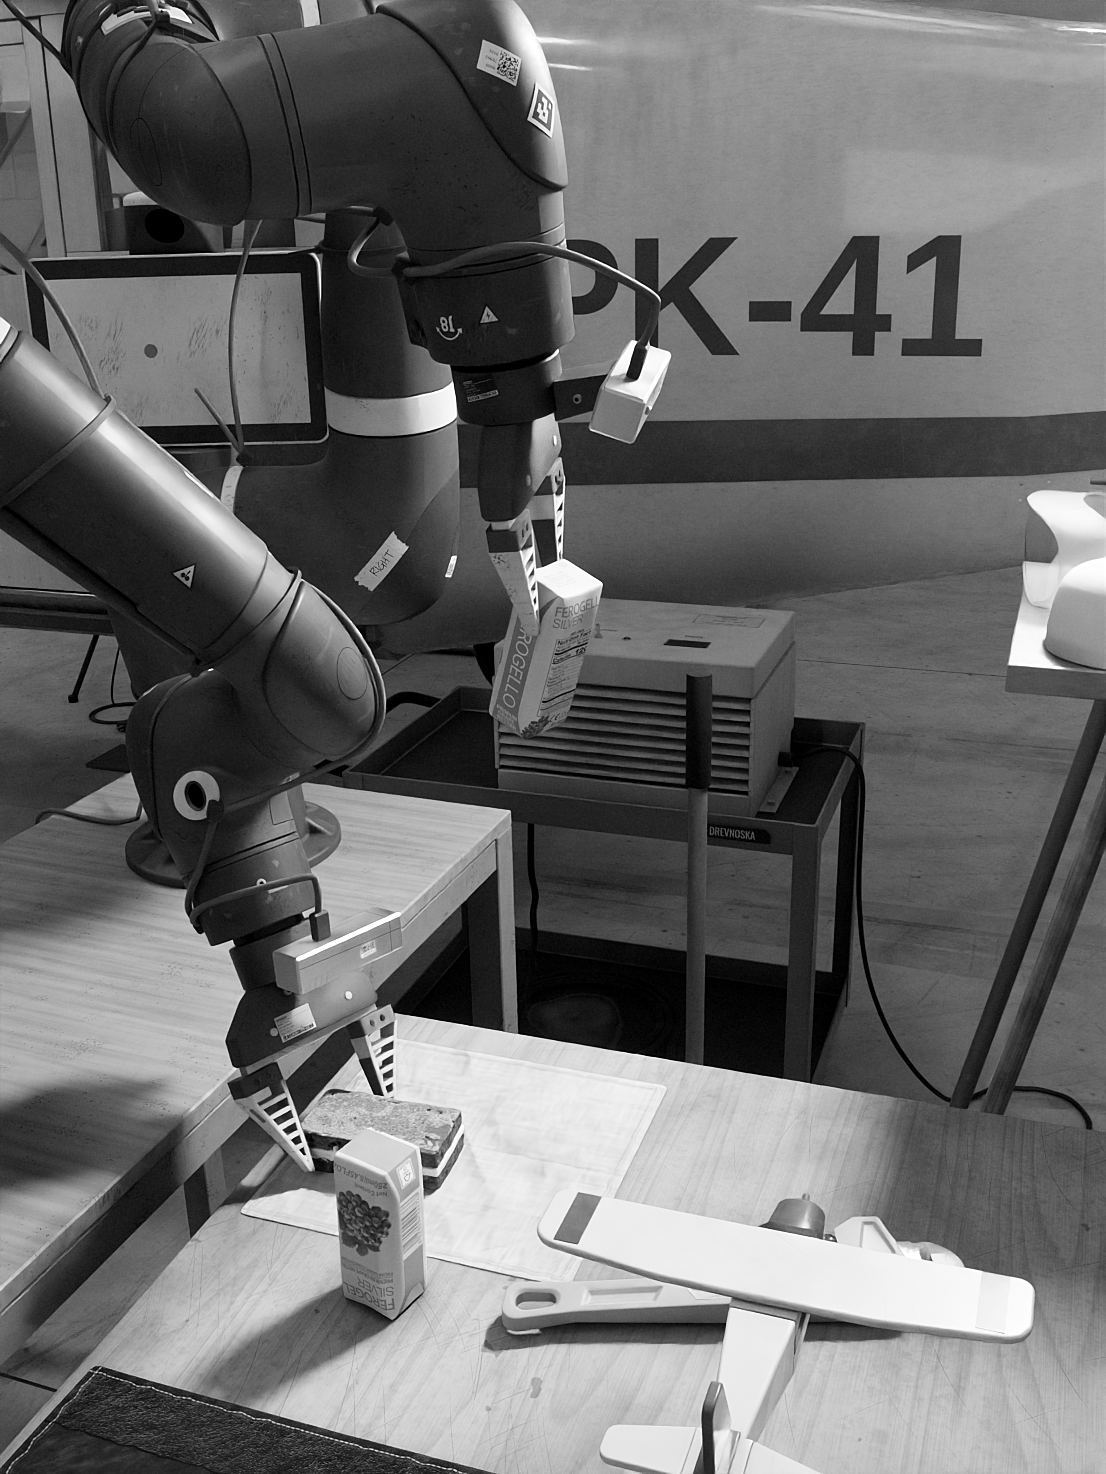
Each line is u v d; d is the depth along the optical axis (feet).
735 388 8.284
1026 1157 3.183
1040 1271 2.835
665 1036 8.165
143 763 3.117
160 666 4.237
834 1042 8.994
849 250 7.906
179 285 4.049
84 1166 3.110
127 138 2.317
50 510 2.516
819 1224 2.452
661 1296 2.713
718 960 8.817
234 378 3.985
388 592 3.977
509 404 2.540
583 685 7.154
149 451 2.627
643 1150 3.240
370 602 3.994
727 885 11.128
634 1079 3.509
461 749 8.180
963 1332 2.131
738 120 7.806
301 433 4.183
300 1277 2.864
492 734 8.407
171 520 2.617
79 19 3.084
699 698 5.157
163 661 4.223
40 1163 3.121
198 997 3.789
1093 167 7.527
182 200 2.280
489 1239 2.960
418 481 3.863
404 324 3.669
